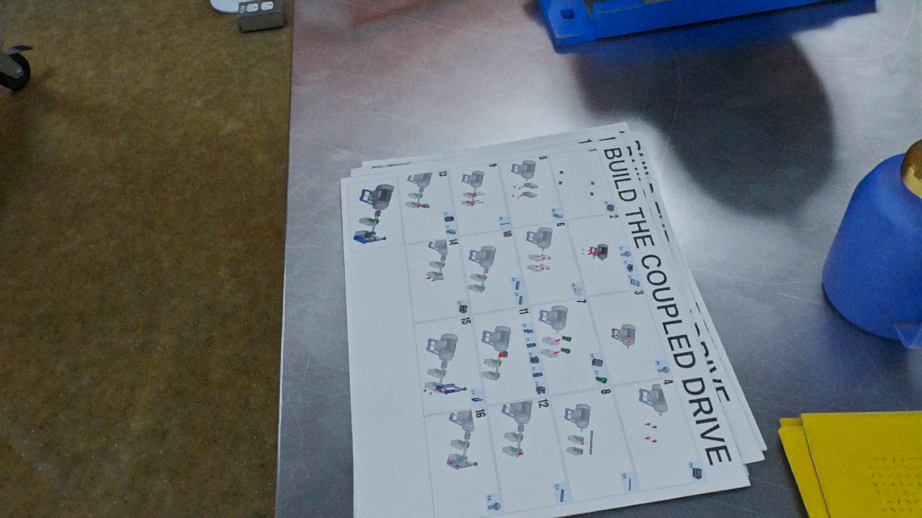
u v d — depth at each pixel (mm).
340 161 655
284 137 1968
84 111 2078
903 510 443
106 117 2057
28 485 1446
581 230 591
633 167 626
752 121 653
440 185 628
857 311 519
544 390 512
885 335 518
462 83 705
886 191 478
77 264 1759
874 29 714
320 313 563
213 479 1430
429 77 713
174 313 1661
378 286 571
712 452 479
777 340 527
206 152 1953
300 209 626
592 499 466
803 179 611
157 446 1477
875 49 698
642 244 579
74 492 1432
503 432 496
